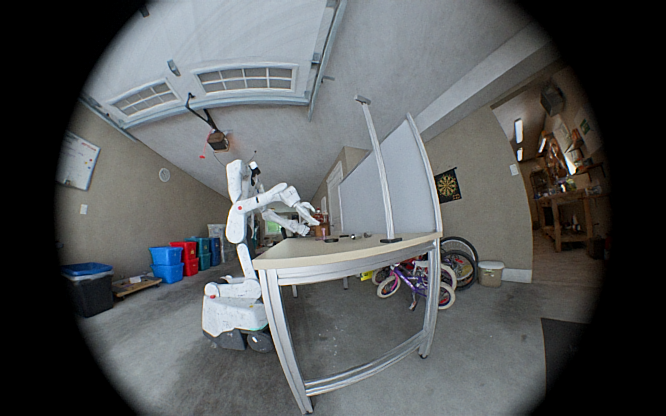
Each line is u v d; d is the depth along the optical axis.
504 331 0.259
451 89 0.860
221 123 1.246
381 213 0.972
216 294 0.625
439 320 0.654
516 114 0.698
